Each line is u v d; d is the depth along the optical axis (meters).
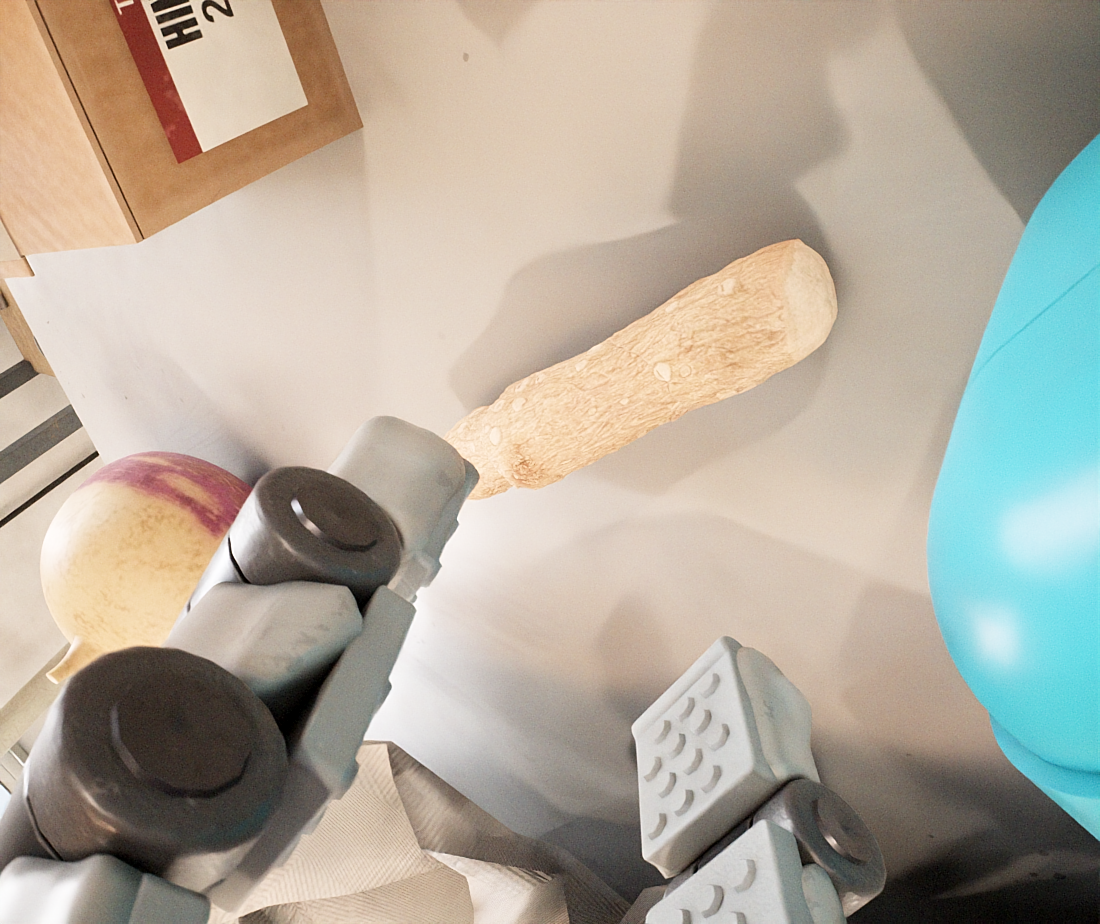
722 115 0.123
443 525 0.077
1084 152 0.083
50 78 0.117
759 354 0.123
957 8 0.097
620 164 0.138
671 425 0.167
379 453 0.079
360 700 0.053
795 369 0.143
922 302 0.123
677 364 0.130
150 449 0.325
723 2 0.113
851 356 0.136
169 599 0.241
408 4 0.141
